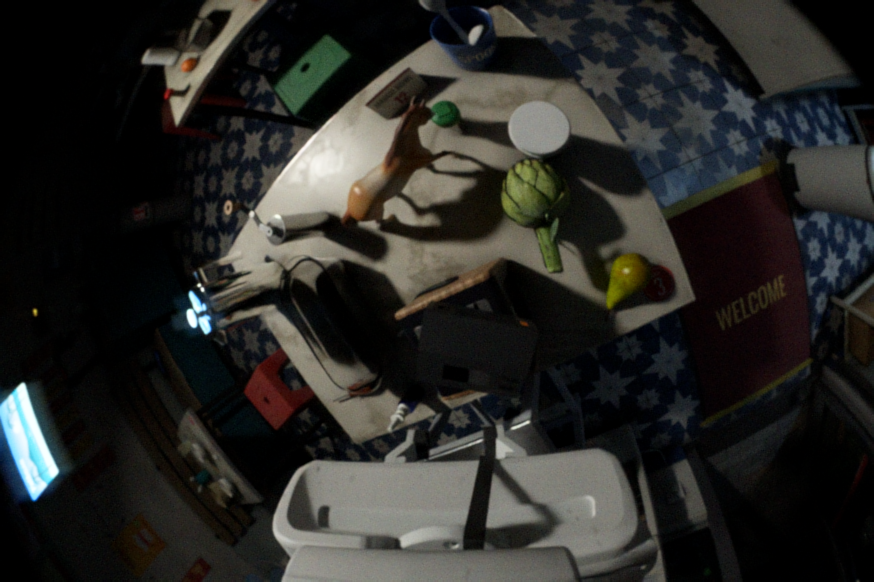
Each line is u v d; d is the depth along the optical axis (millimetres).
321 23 742
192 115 1066
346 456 1971
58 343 605
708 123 668
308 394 1306
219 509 1586
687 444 1297
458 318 297
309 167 448
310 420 1905
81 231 801
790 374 959
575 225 403
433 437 917
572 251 421
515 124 280
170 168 1297
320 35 495
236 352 1845
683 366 1142
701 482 1100
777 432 1100
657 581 610
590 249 412
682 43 501
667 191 869
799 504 1226
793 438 1072
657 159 824
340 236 497
